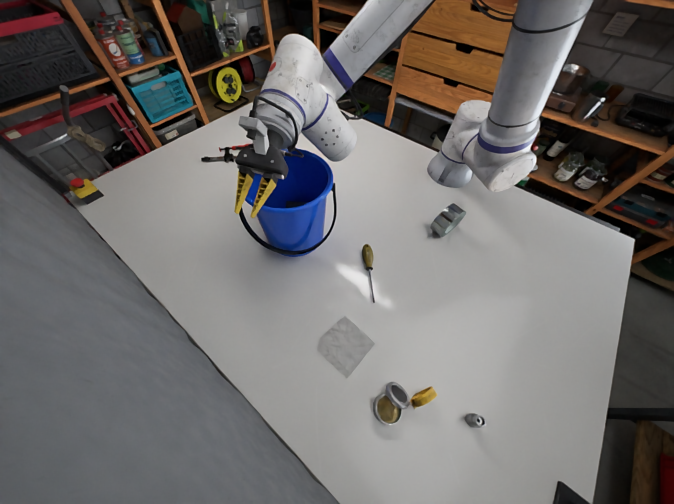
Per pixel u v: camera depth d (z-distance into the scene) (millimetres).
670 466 1086
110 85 1796
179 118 2115
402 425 602
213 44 1820
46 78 1296
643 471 1116
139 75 1598
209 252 862
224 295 776
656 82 1489
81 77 1386
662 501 1048
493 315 759
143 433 219
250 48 2046
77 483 142
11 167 658
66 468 144
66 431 160
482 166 836
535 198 1042
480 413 619
